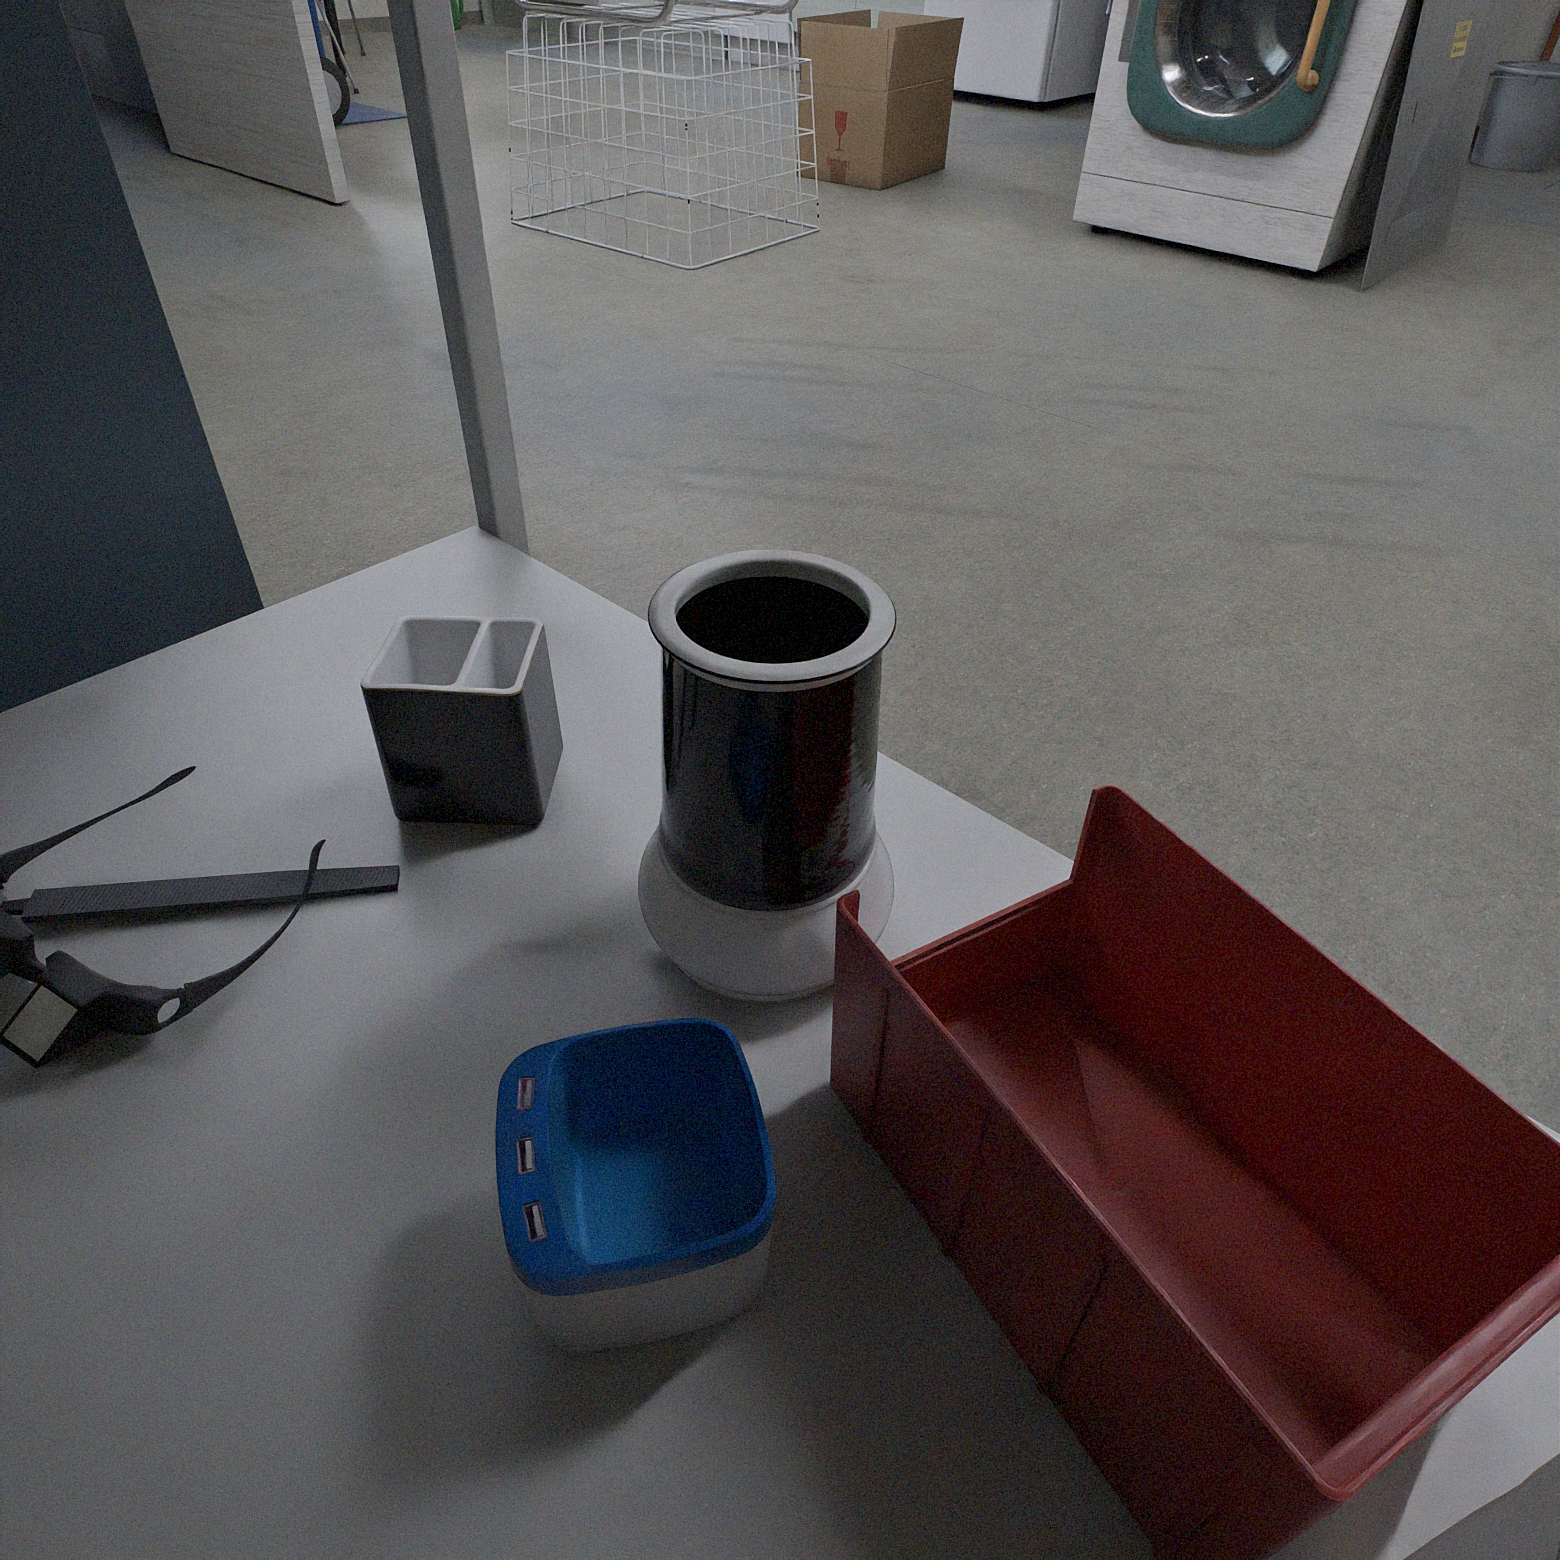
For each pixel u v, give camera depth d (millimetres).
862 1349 406
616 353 1873
